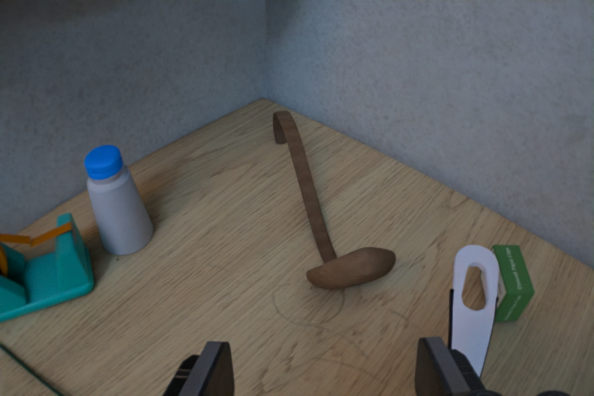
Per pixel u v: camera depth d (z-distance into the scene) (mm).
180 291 394
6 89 366
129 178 396
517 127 425
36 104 405
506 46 386
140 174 529
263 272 414
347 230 458
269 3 589
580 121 364
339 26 527
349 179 523
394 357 343
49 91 411
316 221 453
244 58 621
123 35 452
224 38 573
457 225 464
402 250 436
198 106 601
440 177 540
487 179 488
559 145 396
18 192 433
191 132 603
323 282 334
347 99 586
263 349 350
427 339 128
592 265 424
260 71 660
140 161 551
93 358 331
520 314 357
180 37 517
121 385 314
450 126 490
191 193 501
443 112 487
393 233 455
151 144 568
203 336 357
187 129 606
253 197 497
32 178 442
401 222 468
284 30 598
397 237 450
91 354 334
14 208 436
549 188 429
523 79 392
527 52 372
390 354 346
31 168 435
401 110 531
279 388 322
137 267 414
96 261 417
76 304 374
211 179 521
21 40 353
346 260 319
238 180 520
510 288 340
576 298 379
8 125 387
